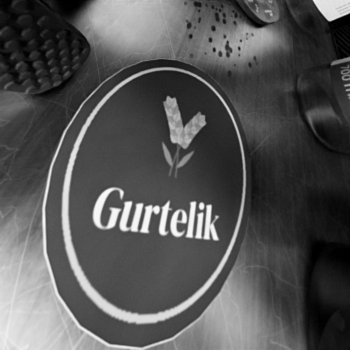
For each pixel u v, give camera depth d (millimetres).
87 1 104
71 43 63
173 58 117
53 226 61
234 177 102
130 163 80
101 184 72
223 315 76
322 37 262
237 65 145
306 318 92
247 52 159
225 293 79
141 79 98
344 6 196
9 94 71
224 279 79
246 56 156
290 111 155
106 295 61
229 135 111
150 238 73
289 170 127
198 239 81
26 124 70
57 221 62
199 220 84
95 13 103
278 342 82
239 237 90
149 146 86
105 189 72
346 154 170
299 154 138
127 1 117
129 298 63
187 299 71
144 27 116
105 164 75
